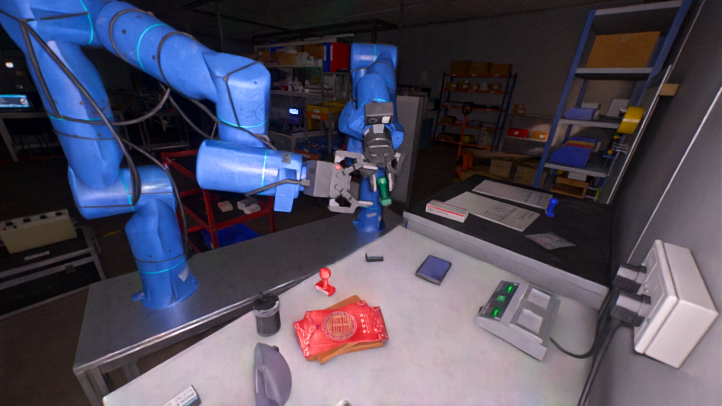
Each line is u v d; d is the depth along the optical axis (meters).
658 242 0.407
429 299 0.684
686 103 0.788
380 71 0.964
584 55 5.525
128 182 0.702
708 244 0.355
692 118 0.664
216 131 7.669
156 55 0.497
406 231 1.001
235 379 0.482
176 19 8.554
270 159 0.532
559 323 0.633
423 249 0.894
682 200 0.507
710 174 0.435
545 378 0.510
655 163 0.866
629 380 0.425
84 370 0.673
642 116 1.206
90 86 0.583
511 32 6.224
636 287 0.400
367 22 3.186
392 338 0.573
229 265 1.040
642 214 0.763
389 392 0.473
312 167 0.501
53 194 3.299
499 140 6.921
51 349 1.479
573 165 2.125
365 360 0.525
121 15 0.503
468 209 0.988
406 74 8.215
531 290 0.665
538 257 0.774
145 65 0.516
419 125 3.013
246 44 12.766
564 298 0.711
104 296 0.871
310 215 3.083
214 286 0.932
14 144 4.539
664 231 0.534
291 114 3.909
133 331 0.758
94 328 0.762
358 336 0.543
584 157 2.069
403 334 0.584
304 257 1.109
